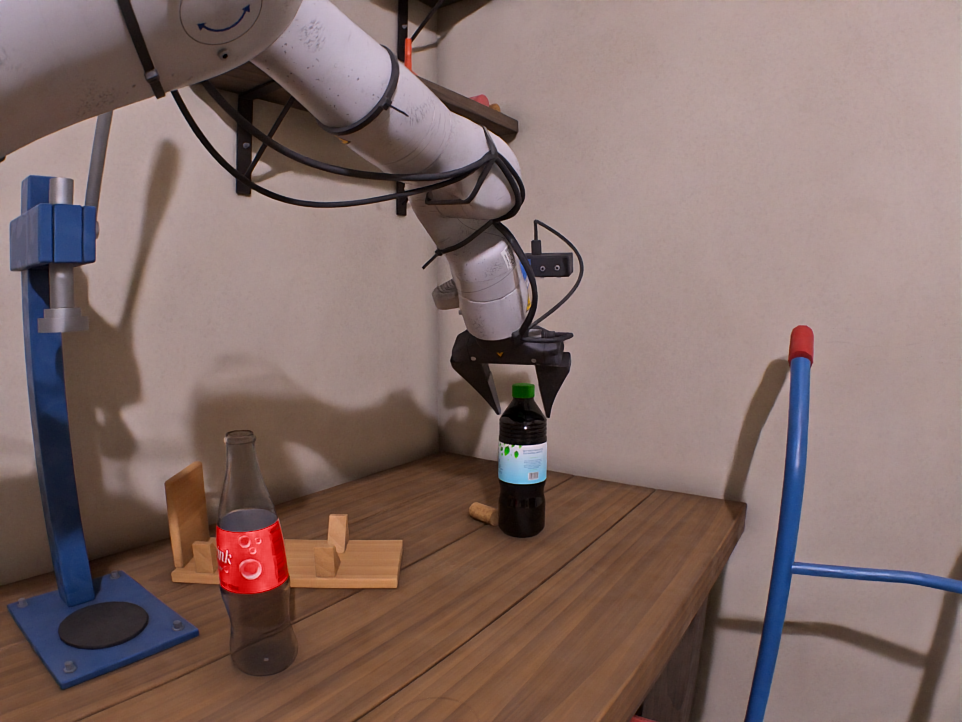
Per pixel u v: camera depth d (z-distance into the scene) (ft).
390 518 2.744
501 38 3.421
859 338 2.480
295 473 3.043
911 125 2.217
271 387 2.889
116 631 1.569
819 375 2.607
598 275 3.234
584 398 3.360
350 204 1.380
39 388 1.604
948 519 2.276
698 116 2.807
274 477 2.932
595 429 3.337
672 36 2.821
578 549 2.385
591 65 3.109
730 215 2.780
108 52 0.668
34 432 1.644
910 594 2.389
